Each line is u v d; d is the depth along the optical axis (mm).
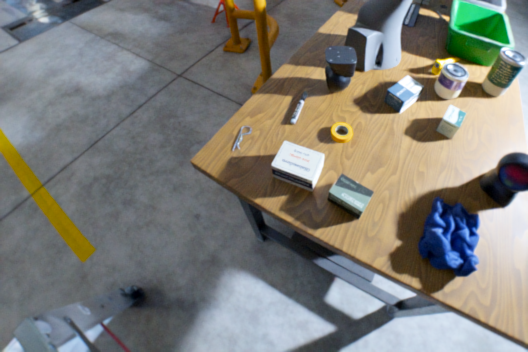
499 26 1093
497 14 1128
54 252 1159
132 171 1534
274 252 1232
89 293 1045
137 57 2430
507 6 3498
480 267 491
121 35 2753
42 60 2424
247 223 1337
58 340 449
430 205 598
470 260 461
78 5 3450
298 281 1136
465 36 953
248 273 1156
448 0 1502
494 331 421
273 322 1012
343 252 528
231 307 1049
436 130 766
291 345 952
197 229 1301
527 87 2153
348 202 560
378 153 712
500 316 425
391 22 872
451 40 1023
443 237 495
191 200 1418
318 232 559
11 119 1818
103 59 2416
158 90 2082
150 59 2402
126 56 2446
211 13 3077
